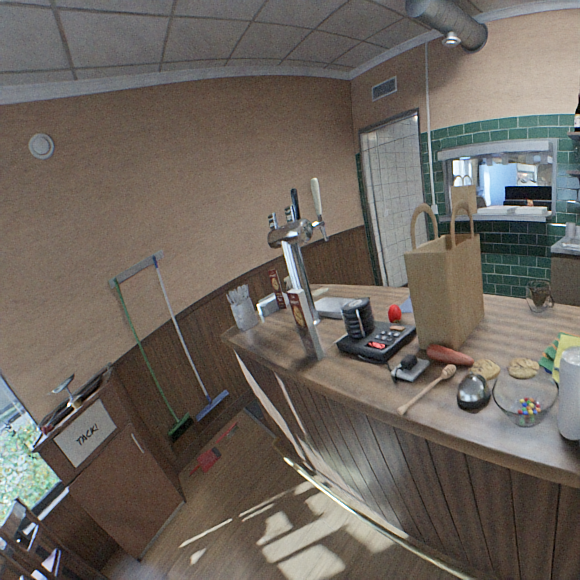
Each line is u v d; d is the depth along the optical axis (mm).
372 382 684
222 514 1075
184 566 711
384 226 3432
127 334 651
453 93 2067
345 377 699
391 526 1297
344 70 1930
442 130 2280
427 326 772
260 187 1625
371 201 2960
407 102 2185
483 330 908
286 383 905
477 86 1994
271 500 1263
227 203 1344
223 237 1401
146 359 825
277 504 1254
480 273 902
